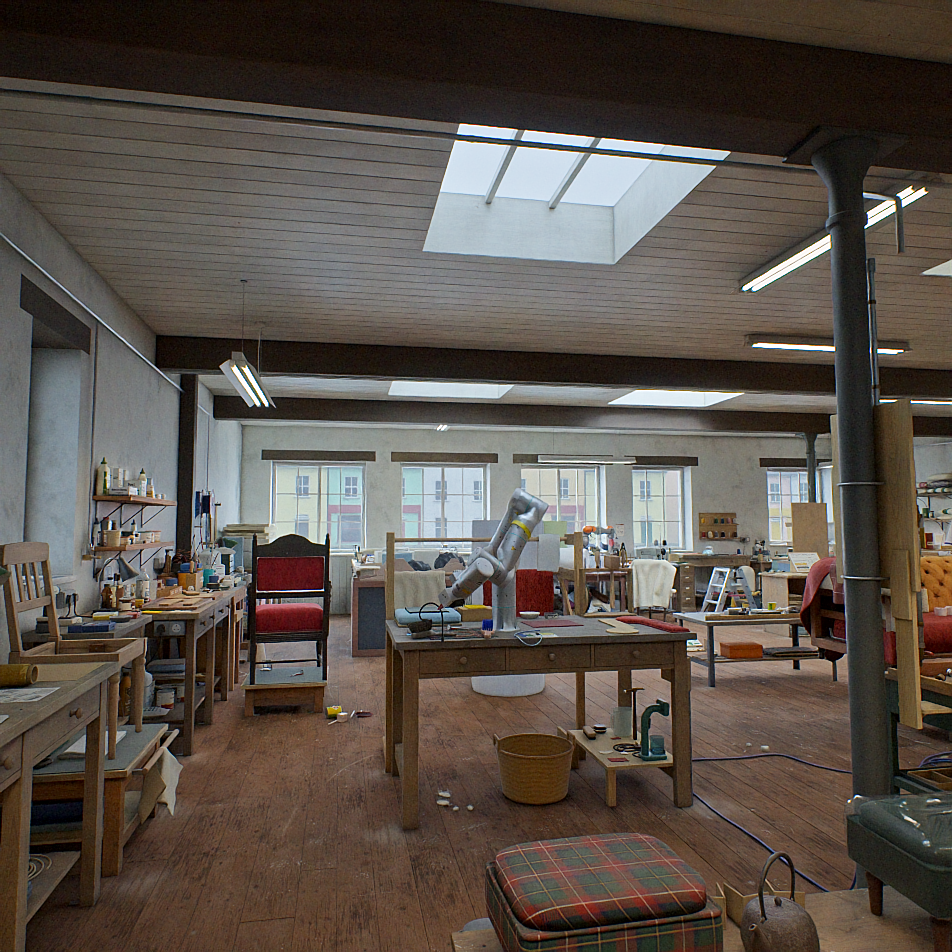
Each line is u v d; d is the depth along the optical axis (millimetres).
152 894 2704
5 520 3359
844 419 2442
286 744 4570
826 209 3682
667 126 2410
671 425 9879
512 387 8389
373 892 2715
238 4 2067
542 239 4382
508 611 3652
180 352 6067
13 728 1890
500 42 2209
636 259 4362
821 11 2266
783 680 6426
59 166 3224
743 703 5596
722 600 10229
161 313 5437
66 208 3646
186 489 6903
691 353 6736
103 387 4720
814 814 3437
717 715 5241
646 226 3991
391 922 2508
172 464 6679
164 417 6357
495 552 3611
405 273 4592
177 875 2851
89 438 4468
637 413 9799
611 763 3583
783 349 6256
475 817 3412
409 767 3301
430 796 3681
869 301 2508
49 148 3072
